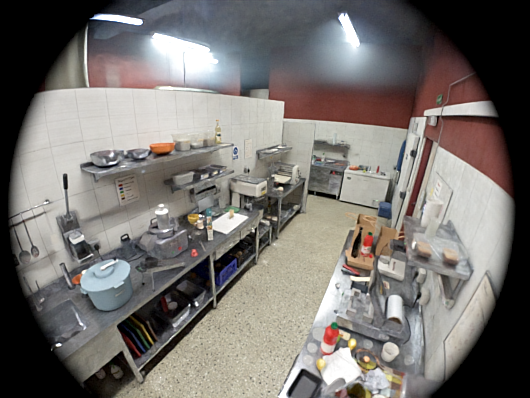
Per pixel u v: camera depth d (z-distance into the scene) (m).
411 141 3.587
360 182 5.507
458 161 1.417
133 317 1.952
